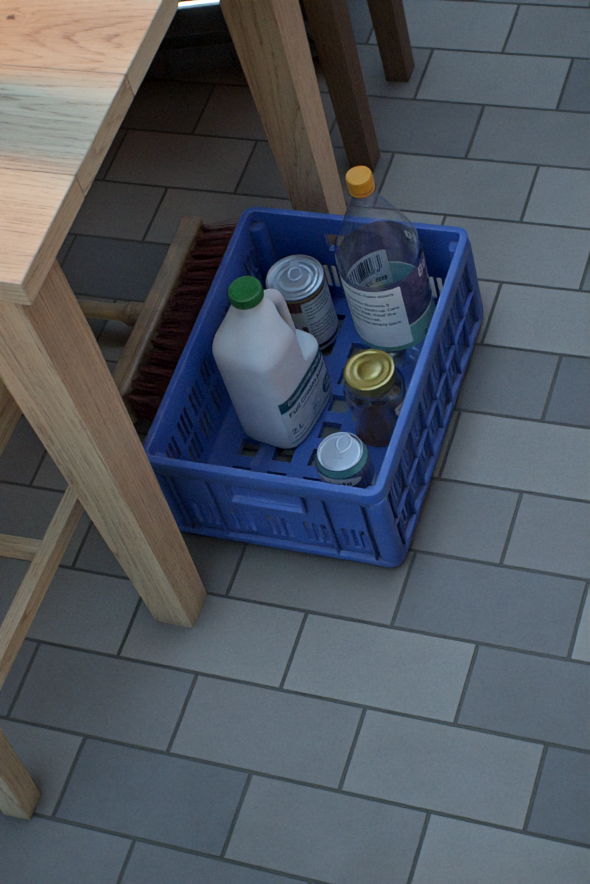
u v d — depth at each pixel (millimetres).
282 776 1947
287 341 2062
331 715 1978
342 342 2268
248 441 2216
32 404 1714
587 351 2195
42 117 1570
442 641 2003
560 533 2052
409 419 1994
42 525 2213
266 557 2117
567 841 1838
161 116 2600
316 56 2606
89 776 1996
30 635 2122
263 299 2037
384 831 1886
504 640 1987
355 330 2275
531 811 1865
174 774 1976
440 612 2025
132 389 2235
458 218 2365
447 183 2406
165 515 1946
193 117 2585
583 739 1900
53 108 1574
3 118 1580
